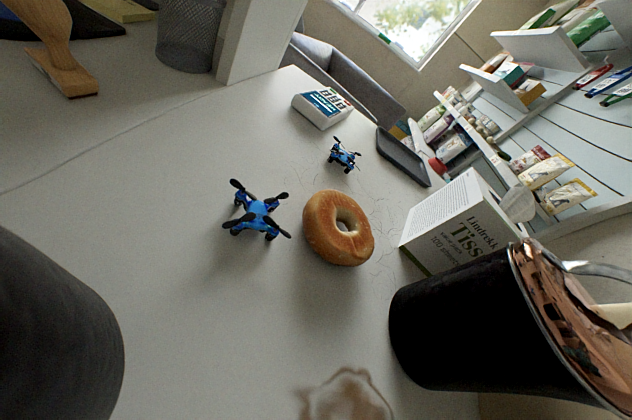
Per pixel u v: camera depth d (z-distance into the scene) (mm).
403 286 224
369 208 293
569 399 95
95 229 118
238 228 157
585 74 854
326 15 2044
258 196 205
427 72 2135
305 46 972
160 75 232
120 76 198
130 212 136
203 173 187
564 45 841
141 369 95
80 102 157
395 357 177
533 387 101
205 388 104
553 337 91
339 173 305
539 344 95
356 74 1177
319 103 356
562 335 88
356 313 184
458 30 1786
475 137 988
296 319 155
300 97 336
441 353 141
